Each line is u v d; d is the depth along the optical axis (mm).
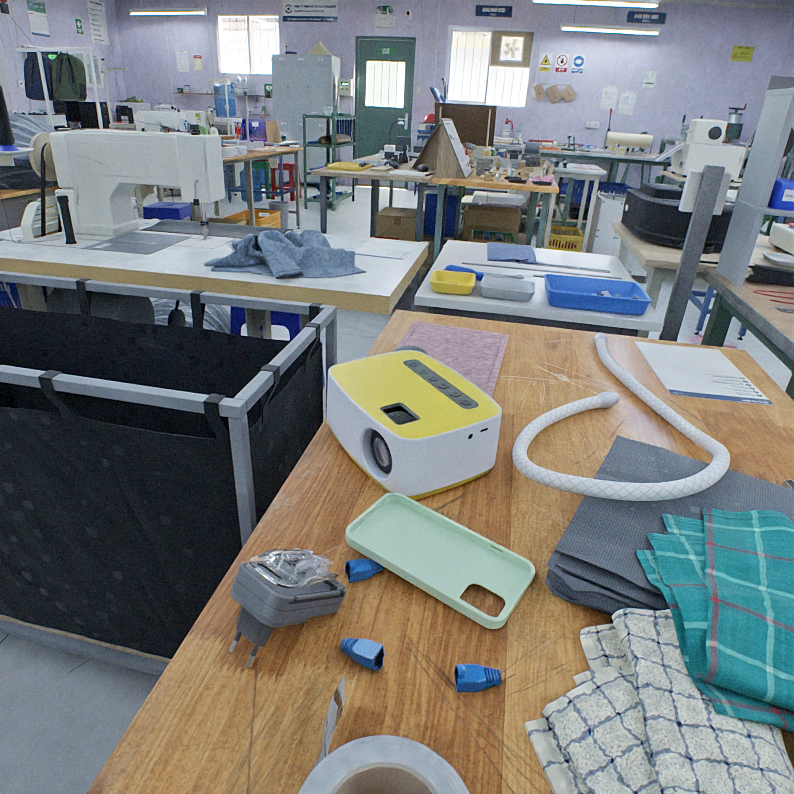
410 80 7991
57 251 1365
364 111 8304
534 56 7460
